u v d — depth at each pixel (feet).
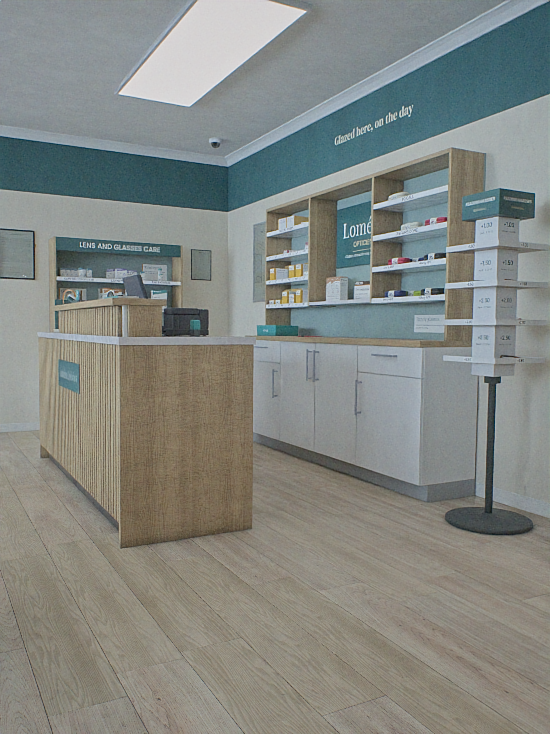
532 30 11.186
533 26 11.166
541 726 5.246
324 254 16.322
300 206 17.189
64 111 17.443
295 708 5.460
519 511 11.464
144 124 18.497
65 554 9.088
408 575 8.434
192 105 16.544
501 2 11.420
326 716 5.350
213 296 22.304
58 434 13.507
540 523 10.763
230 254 22.271
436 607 7.470
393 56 13.724
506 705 5.534
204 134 19.401
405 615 7.254
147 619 7.096
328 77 14.906
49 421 14.430
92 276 20.307
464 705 5.530
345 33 12.677
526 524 10.435
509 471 11.840
